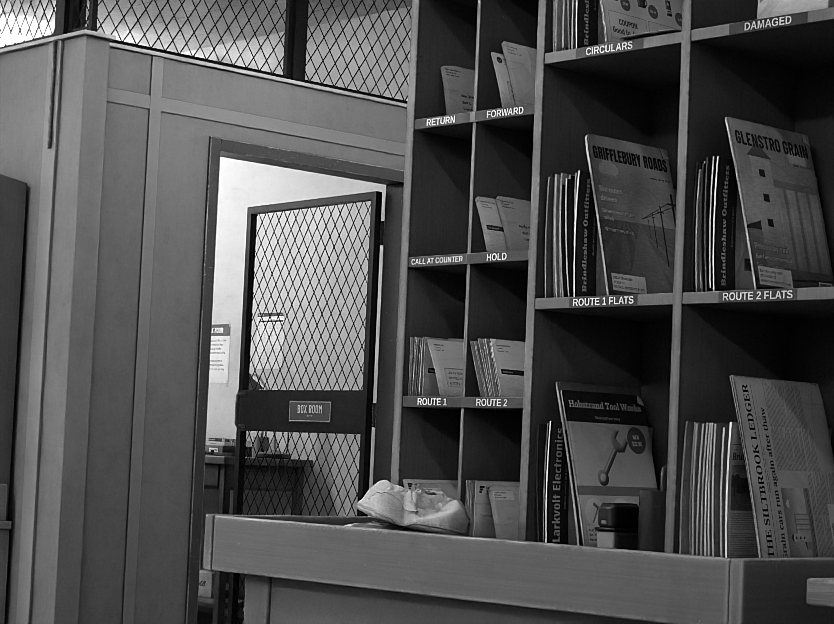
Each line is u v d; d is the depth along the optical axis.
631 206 3.169
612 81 3.289
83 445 6.833
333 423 8.203
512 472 3.326
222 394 10.034
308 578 3.095
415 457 3.372
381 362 8.056
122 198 7.090
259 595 3.230
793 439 2.935
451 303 3.440
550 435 3.113
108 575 7.011
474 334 3.272
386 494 3.077
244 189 10.039
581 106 3.235
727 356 2.999
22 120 7.144
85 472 6.837
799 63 3.082
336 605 3.099
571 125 3.217
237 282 10.018
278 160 7.578
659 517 2.956
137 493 7.097
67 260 6.851
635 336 3.314
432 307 3.408
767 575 2.519
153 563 7.146
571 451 3.112
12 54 7.232
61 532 6.763
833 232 3.062
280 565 3.147
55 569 6.752
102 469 7.004
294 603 3.173
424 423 3.389
